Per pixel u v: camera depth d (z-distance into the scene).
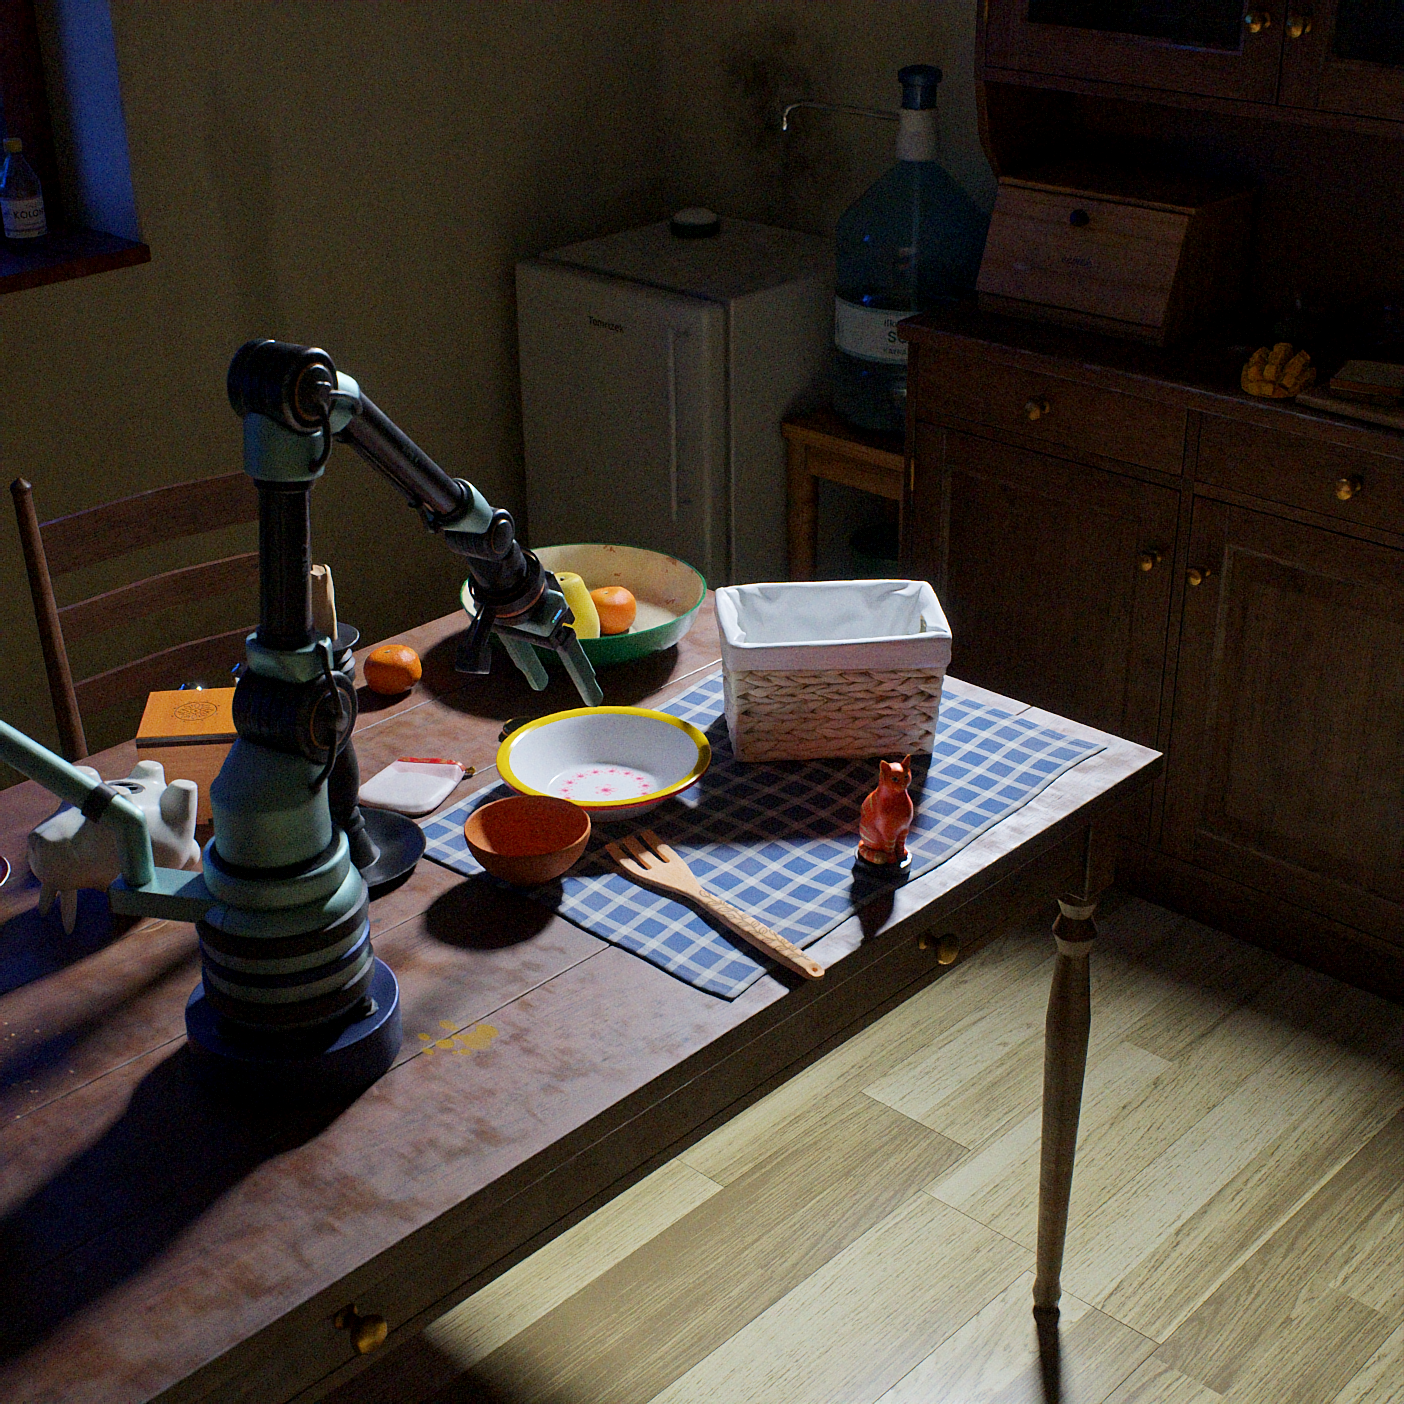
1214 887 3.287
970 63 3.588
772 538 3.790
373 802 2.130
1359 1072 2.974
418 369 3.842
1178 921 3.336
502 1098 1.700
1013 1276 2.602
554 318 3.746
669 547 3.734
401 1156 1.634
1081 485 3.204
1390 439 2.808
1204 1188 2.750
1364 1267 2.612
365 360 3.745
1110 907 3.376
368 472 3.826
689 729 2.180
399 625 3.993
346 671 1.941
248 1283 1.506
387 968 1.786
